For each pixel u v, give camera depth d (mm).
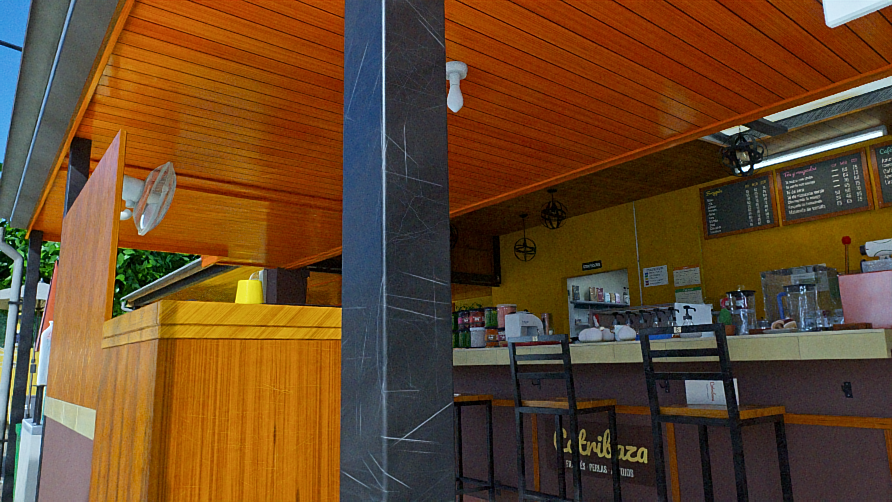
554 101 2537
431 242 569
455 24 1944
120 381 1092
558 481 3192
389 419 510
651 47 2114
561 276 7714
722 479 2674
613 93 2473
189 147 2974
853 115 4471
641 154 3169
